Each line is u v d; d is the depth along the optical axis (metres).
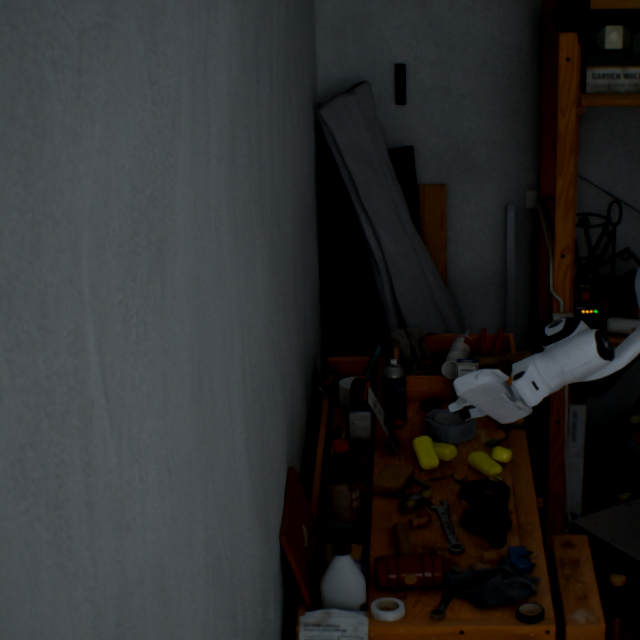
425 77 4.455
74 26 1.108
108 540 1.345
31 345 1.041
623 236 4.625
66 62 1.089
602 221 4.608
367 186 4.343
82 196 1.184
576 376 3.028
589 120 4.481
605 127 4.488
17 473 1.015
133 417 1.472
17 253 1.004
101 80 1.212
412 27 4.397
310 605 3.086
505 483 3.498
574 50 3.878
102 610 1.314
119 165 1.340
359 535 3.029
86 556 1.252
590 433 4.902
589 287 4.322
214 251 2.077
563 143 3.980
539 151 4.529
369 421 3.815
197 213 1.881
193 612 1.858
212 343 2.066
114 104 1.300
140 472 1.508
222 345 2.181
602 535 3.435
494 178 4.570
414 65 4.442
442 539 3.319
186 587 1.809
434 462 3.606
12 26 0.956
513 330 4.702
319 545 3.045
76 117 1.144
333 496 3.362
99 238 1.262
